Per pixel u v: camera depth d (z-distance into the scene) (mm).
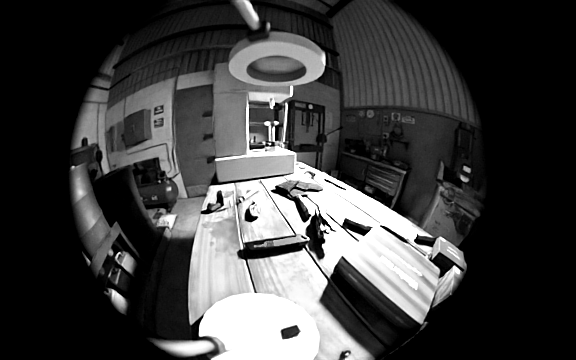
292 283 161
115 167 900
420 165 1026
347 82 2085
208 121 1676
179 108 1370
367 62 1334
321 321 80
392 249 142
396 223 251
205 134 1731
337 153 2946
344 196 462
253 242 241
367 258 145
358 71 1674
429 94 490
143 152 1268
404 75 765
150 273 379
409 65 540
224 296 122
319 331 62
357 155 1784
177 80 1132
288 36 71
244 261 205
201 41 935
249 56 101
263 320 80
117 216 303
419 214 1017
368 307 76
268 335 55
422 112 762
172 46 687
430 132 729
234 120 519
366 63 1359
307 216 343
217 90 424
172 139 1499
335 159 2987
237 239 261
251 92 495
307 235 281
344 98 2335
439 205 424
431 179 827
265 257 219
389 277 91
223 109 479
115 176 321
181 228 1193
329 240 258
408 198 1274
